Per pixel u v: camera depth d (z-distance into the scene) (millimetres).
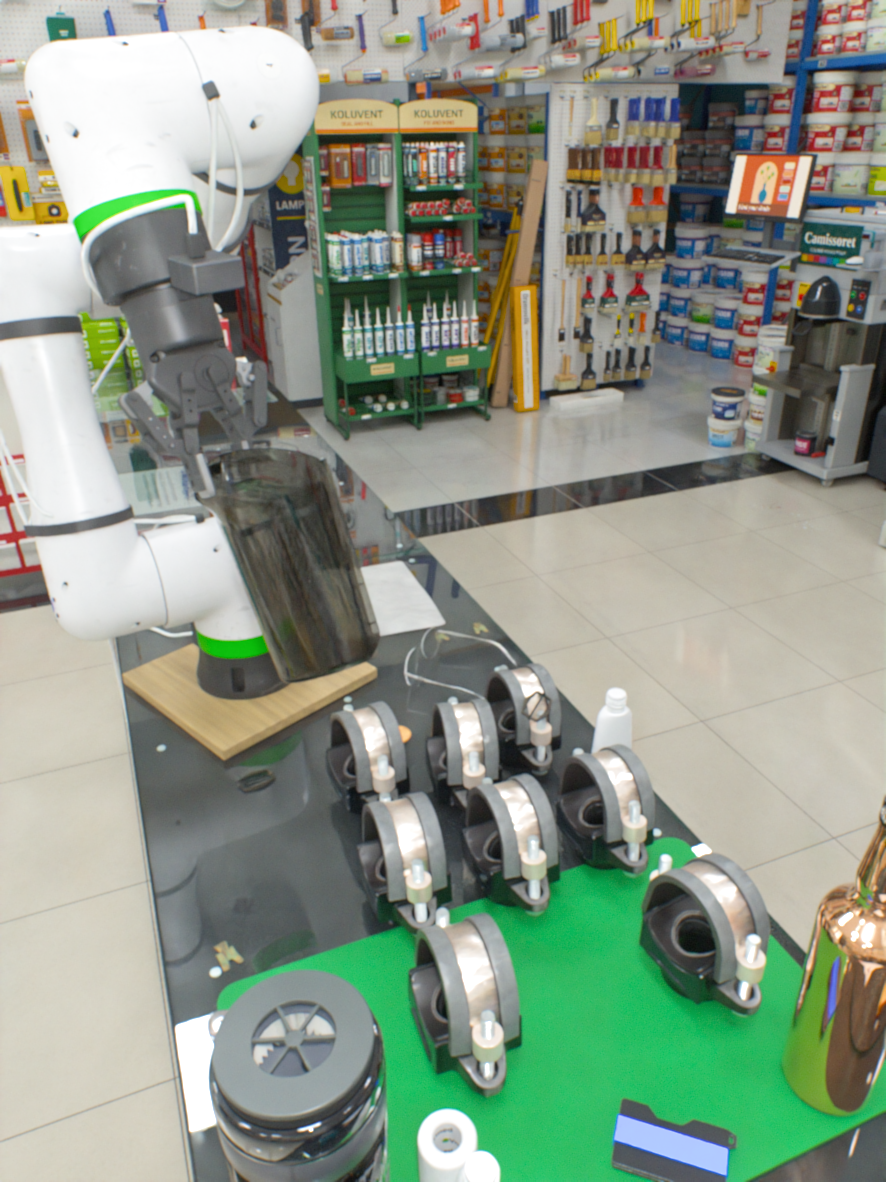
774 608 3639
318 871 1010
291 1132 503
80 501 1091
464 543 4261
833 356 4784
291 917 951
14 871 2393
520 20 5122
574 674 3219
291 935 930
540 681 1113
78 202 689
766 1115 739
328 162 5338
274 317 6252
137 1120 1781
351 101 5064
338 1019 552
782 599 3707
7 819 2577
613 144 5828
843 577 3880
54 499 1086
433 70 5154
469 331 6047
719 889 797
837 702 3038
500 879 905
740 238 7542
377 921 945
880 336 4516
